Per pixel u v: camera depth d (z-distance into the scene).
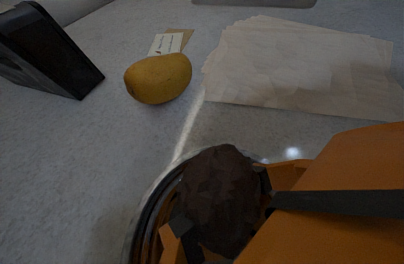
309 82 0.206
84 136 0.182
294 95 0.193
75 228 0.126
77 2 0.416
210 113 0.190
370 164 0.051
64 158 0.166
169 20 0.378
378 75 0.205
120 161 0.160
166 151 0.163
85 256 0.115
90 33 0.363
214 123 0.181
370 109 0.173
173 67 0.170
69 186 0.148
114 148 0.170
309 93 0.194
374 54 0.232
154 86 0.160
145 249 0.099
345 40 0.263
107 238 0.121
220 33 0.318
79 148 0.173
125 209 0.132
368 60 0.225
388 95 0.183
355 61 0.226
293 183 0.087
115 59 0.284
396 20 0.301
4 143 0.184
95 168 0.157
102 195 0.140
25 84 0.231
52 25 0.167
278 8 0.377
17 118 0.208
